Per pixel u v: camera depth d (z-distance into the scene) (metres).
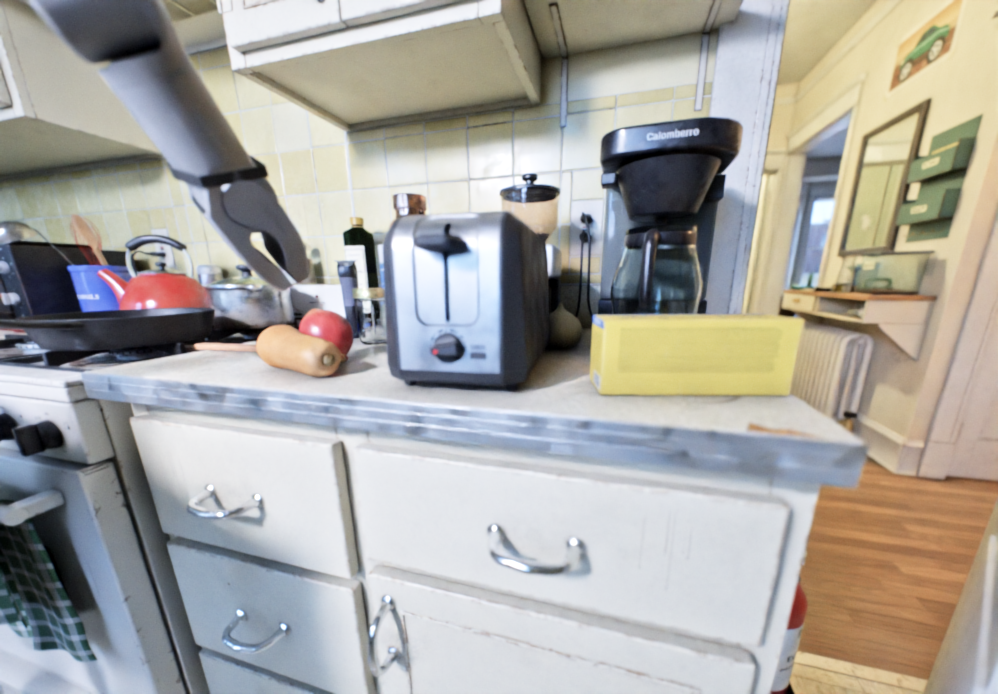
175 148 0.324
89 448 0.515
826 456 0.267
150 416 0.528
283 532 0.491
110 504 0.542
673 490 0.331
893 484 1.861
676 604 0.356
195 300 0.953
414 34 0.570
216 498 0.513
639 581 0.361
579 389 0.392
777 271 3.746
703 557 0.336
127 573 0.567
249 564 0.532
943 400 1.824
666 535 0.341
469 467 0.383
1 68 0.812
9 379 0.518
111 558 0.547
